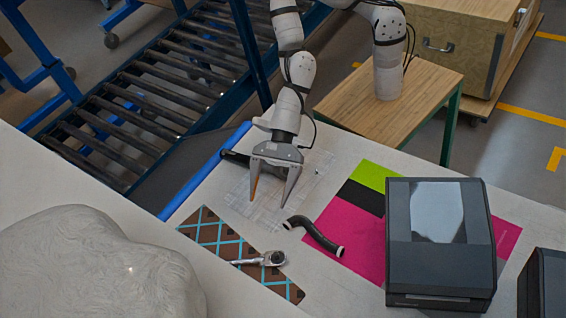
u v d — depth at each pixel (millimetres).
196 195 1200
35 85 3021
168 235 442
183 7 2516
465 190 868
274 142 1050
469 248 796
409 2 1989
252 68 2030
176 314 311
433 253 808
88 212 383
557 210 988
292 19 1049
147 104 2054
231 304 383
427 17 1987
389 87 1410
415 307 894
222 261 412
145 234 448
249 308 378
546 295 718
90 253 345
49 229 366
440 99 1421
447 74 1489
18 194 517
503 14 1817
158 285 321
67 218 375
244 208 1142
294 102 1041
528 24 2343
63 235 361
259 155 1066
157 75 2212
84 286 320
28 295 324
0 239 368
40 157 552
